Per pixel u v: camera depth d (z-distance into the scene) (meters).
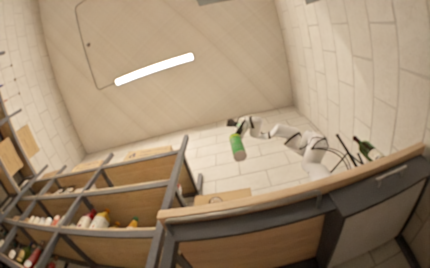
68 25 2.171
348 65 1.138
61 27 2.165
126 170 1.567
